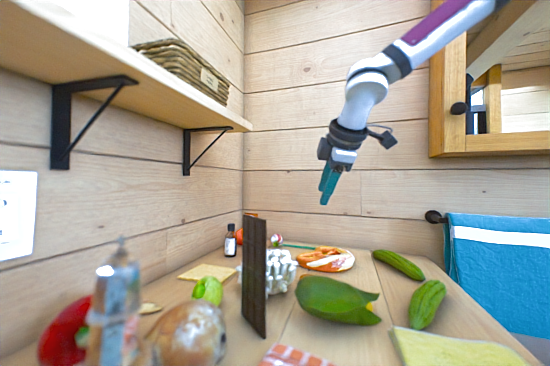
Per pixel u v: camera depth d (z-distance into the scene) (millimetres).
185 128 609
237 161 907
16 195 310
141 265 495
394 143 418
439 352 305
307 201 857
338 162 409
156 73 321
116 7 308
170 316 293
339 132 386
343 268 582
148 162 510
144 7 513
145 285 502
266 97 931
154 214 525
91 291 405
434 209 728
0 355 307
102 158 419
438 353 303
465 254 620
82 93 384
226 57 834
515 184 671
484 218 621
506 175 678
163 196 549
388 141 414
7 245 306
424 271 602
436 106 677
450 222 642
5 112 310
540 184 655
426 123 745
